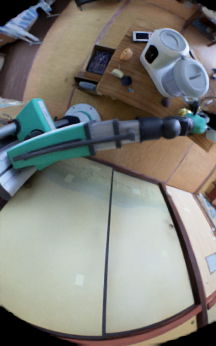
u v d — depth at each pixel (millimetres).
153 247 716
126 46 320
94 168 1297
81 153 295
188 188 1777
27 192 631
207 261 593
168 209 1235
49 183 818
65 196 796
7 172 325
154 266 558
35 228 469
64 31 473
